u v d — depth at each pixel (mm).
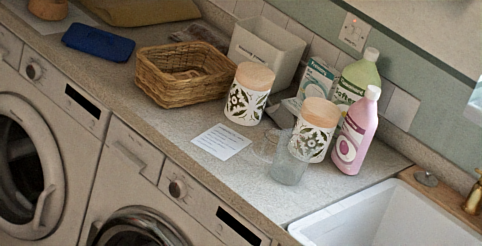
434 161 2705
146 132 2539
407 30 2694
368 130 2521
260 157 2543
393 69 2750
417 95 2717
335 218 2459
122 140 2674
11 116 2916
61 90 2800
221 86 2692
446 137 2686
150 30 2976
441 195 2641
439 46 2640
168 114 2593
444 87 2657
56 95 2820
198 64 2807
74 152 2828
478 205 2590
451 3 2590
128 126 2653
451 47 2618
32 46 2847
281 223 2321
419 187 2645
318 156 2586
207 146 2513
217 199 2486
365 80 2643
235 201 2383
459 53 2606
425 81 2691
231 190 2384
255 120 2660
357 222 2580
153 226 2608
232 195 2386
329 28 2862
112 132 2694
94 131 2743
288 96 2870
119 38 2846
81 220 2876
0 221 3068
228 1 3084
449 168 2679
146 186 2656
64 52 2714
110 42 2793
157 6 3028
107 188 2766
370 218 2633
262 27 2931
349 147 2561
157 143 2520
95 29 2781
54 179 2855
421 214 2622
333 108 2573
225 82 2690
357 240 2647
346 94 2682
